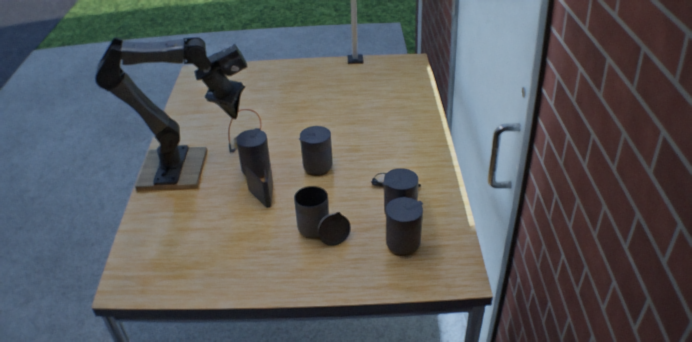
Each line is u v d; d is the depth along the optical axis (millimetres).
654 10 750
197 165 1829
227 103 1745
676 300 726
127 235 1614
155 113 1686
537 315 1370
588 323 1048
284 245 1572
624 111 878
